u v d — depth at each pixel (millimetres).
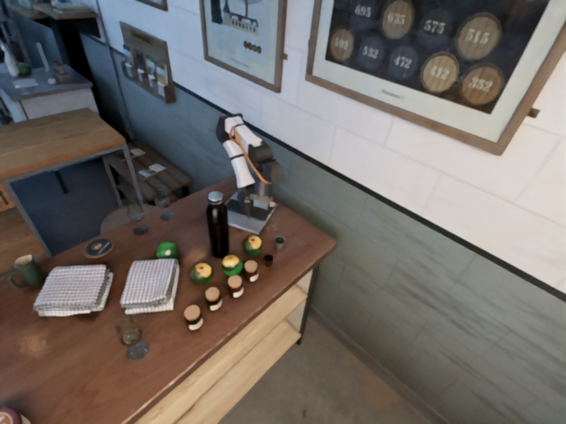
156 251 1182
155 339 929
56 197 2735
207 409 1502
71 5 2221
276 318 1473
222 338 950
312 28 1129
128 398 807
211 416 1481
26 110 2288
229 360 1307
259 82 1431
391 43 976
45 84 2389
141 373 855
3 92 2385
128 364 869
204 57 1633
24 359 851
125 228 1258
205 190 1497
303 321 1744
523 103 808
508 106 842
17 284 1022
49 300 917
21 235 1777
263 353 1729
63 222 2520
